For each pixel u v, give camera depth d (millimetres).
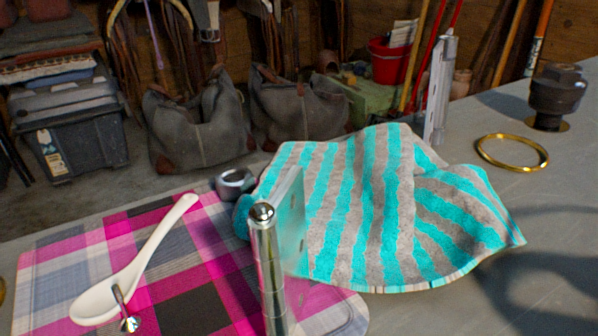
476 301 233
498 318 222
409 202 280
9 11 2198
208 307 238
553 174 338
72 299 250
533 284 241
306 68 3683
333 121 2267
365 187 318
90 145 2160
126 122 2881
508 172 344
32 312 243
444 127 385
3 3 2052
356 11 2879
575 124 411
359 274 247
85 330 230
